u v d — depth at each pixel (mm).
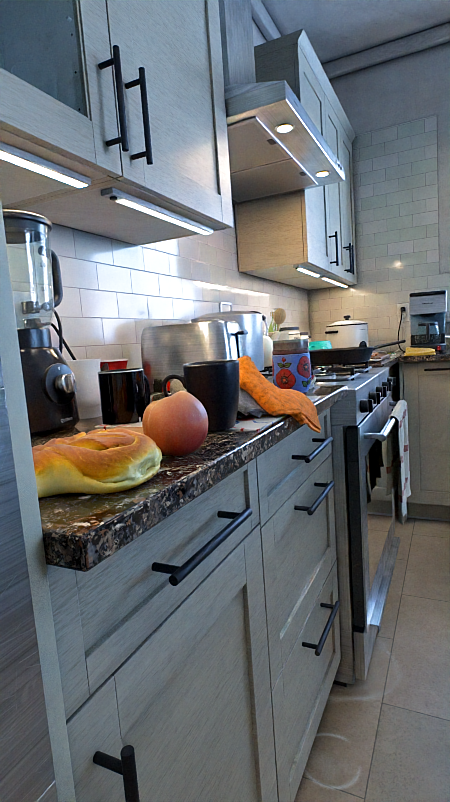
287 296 2781
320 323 3181
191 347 1170
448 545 2237
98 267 1284
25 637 318
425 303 2563
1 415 303
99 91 807
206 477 517
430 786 1067
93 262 1266
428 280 2857
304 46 1946
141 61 933
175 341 1185
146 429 554
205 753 626
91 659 420
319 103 2233
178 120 1059
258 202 2052
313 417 846
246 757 749
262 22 2371
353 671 1351
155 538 527
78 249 1216
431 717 1256
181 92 1072
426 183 2789
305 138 1447
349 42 2720
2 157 711
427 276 2856
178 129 1059
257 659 775
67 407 802
